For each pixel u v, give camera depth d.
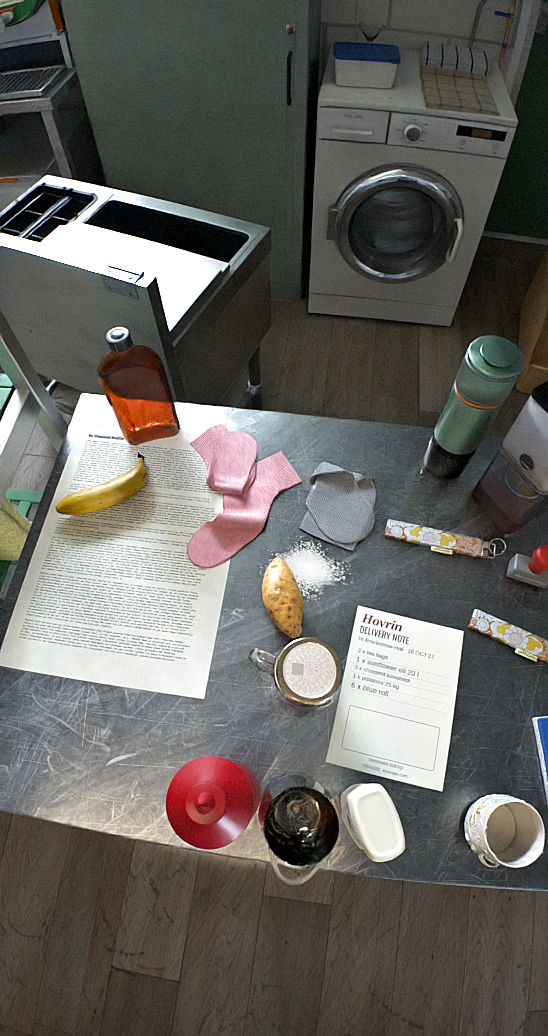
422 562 0.748
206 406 0.878
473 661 0.685
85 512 0.774
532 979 1.160
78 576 0.746
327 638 0.702
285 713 0.660
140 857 1.316
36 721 0.658
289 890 1.279
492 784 0.618
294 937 1.229
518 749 0.635
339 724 0.651
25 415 0.771
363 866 0.582
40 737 0.649
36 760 0.637
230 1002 1.162
